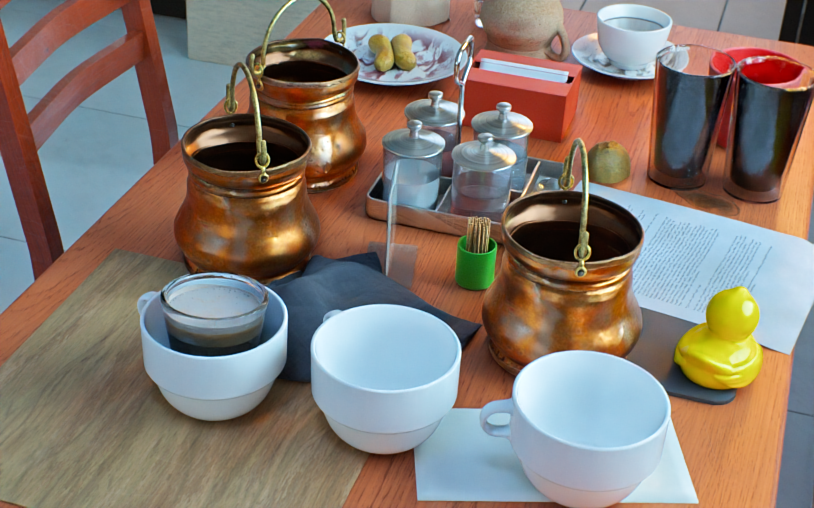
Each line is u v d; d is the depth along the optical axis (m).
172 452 1.081
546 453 0.997
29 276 2.652
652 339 1.234
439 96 1.435
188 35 3.527
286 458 1.080
